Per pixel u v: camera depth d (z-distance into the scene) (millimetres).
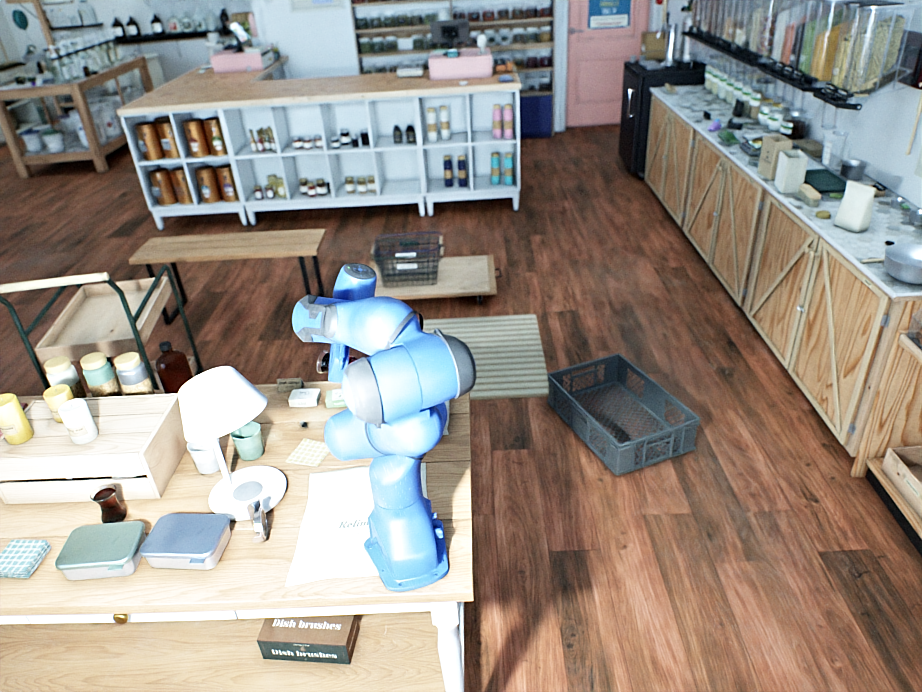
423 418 1106
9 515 1711
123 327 2931
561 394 3293
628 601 2307
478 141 5285
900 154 3183
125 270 4979
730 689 2022
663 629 2209
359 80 5496
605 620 2249
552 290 4310
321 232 4172
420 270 4432
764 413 3126
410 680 1894
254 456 1835
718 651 2131
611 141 7133
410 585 1443
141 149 5330
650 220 5207
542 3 6746
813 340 3050
